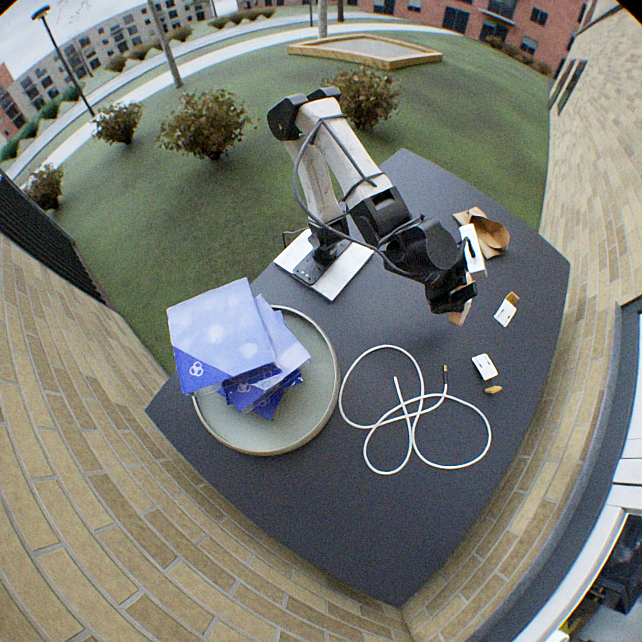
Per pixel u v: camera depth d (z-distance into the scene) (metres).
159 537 0.342
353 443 0.546
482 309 0.639
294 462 0.535
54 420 0.348
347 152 0.302
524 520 0.445
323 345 0.571
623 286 0.480
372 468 0.521
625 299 0.456
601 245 0.678
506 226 0.740
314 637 0.289
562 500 0.372
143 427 0.666
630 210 0.471
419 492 0.502
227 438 0.508
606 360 0.473
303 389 0.573
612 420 0.362
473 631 0.248
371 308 0.645
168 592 0.234
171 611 0.200
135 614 0.152
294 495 0.511
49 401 0.371
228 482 0.520
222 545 0.453
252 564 0.451
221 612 0.257
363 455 0.536
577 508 0.317
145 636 0.126
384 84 1.489
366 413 0.566
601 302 0.592
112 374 0.761
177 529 0.402
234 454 0.542
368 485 0.514
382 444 0.543
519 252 0.704
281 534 0.480
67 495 0.245
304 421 0.535
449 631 0.312
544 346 0.599
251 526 0.617
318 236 0.541
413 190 0.784
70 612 0.080
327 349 0.564
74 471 0.302
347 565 0.450
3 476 0.147
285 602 0.372
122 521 0.306
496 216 0.754
